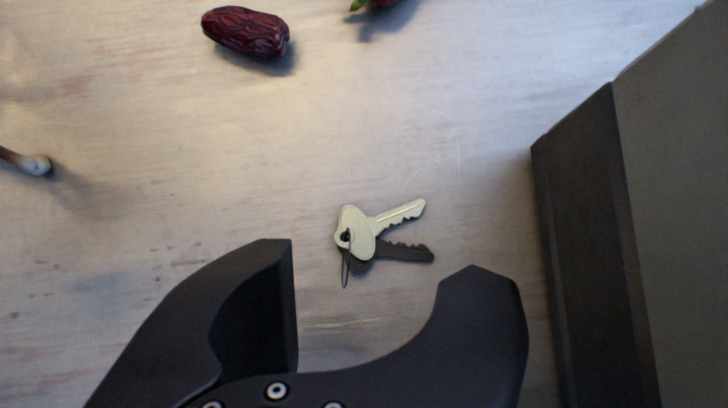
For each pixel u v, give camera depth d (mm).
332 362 222
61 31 251
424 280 227
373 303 226
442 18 247
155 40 249
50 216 236
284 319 153
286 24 236
